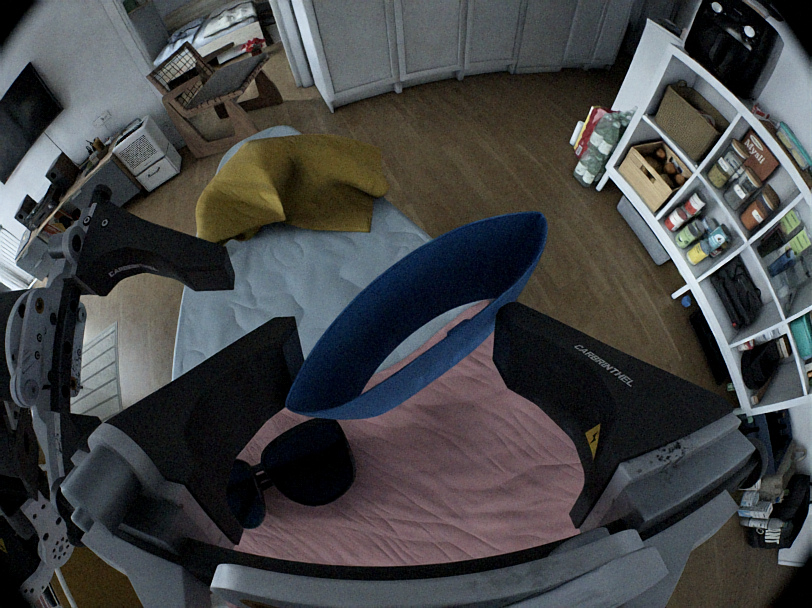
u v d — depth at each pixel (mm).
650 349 1069
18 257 1086
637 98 1143
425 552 195
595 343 77
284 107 1849
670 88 668
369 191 303
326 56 1354
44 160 1023
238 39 2269
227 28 2093
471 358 252
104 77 957
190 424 57
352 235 306
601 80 1904
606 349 74
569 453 215
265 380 91
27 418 91
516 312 103
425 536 201
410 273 122
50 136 936
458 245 123
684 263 992
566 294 1191
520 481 212
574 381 74
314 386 113
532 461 217
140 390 1144
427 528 203
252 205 286
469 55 1629
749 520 560
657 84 705
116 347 1238
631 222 1277
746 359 755
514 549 189
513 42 1593
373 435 233
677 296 1102
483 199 1393
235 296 291
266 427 240
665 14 1370
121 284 1394
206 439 62
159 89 1133
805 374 403
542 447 220
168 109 1287
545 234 106
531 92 1766
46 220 1138
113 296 1369
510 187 1415
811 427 411
